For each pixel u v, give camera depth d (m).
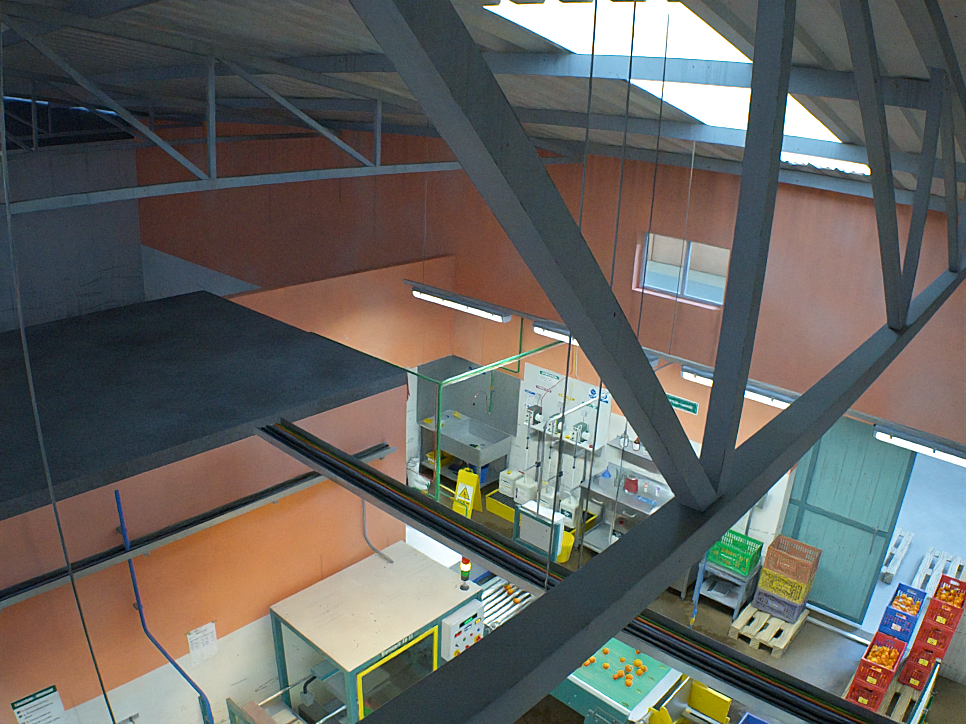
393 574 5.244
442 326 9.982
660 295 7.980
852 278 6.517
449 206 9.681
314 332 8.366
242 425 4.472
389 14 0.466
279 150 11.919
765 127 0.989
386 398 5.376
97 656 4.011
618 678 5.572
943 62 1.915
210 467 4.363
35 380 4.886
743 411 7.584
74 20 3.836
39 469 3.737
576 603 0.923
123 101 11.282
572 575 0.980
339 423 5.089
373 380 5.264
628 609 0.972
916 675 6.421
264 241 12.790
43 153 7.588
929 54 1.889
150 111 8.479
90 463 3.858
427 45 0.485
